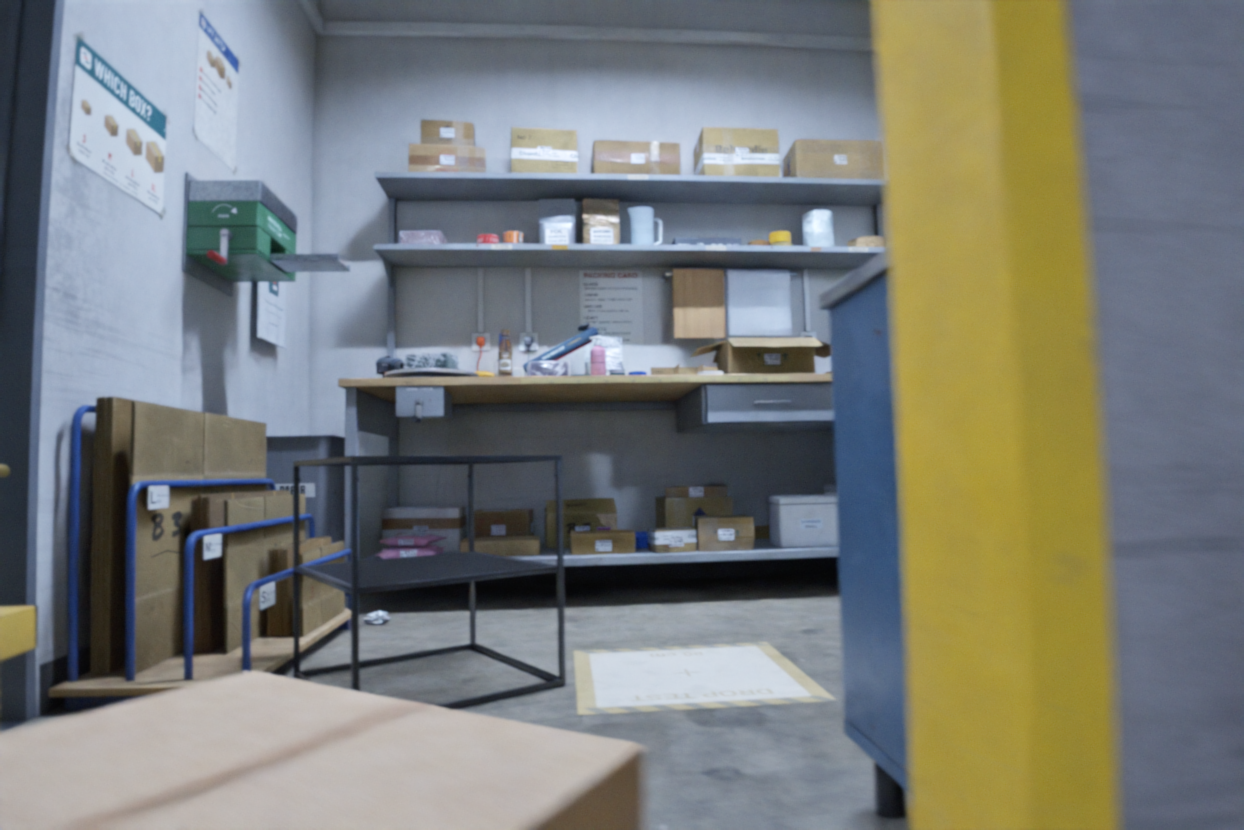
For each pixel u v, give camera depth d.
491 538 2.935
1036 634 0.395
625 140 3.539
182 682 1.586
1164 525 0.410
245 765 0.381
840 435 1.105
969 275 0.446
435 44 3.488
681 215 3.538
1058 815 0.389
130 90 1.899
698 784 1.169
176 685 1.563
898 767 0.918
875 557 0.985
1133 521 0.408
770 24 3.651
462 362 3.395
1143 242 0.421
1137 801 0.397
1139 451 0.411
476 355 3.403
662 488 3.438
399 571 1.717
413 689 1.725
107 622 1.655
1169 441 0.414
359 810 0.330
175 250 2.145
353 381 2.612
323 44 3.439
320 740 0.417
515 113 3.500
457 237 3.433
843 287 1.057
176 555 1.847
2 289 1.540
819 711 1.508
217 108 2.410
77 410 1.636
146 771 0.375
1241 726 0.406
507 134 3.489
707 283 3.406
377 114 3.439
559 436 3.412
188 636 1.613
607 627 2.387
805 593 2.941
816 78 3.652
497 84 3.502
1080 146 0.422
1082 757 0.393
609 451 3.428
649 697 1.630
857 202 3.567
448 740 0.419
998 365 0.418
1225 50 0.436
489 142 3.479
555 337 3.442
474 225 3.444
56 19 1.597
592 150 3.315
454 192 3.335
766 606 2.685
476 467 3.368
